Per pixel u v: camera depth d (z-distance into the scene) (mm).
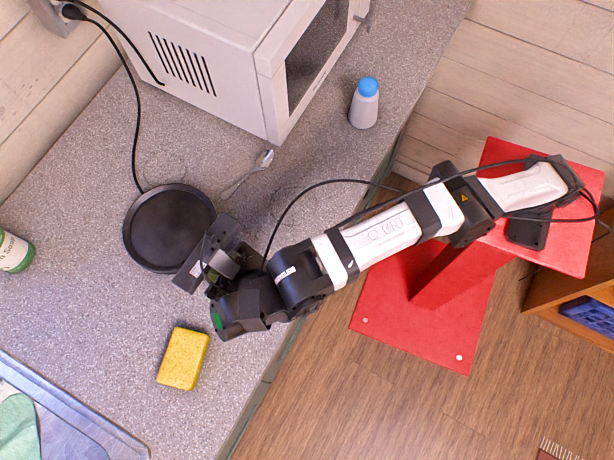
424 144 1642
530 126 1311
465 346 1646
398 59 998
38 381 768
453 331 1665
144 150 928
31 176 911
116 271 838
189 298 818
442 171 551
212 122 949
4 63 784
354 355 1653
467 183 605
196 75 825
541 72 1136
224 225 643
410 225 538
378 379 1622
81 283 831
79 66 929
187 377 743
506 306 1706
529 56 1114
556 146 1326
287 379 1628
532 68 1139
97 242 859
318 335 1680
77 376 774
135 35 814
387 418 1577
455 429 1561
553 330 1673
